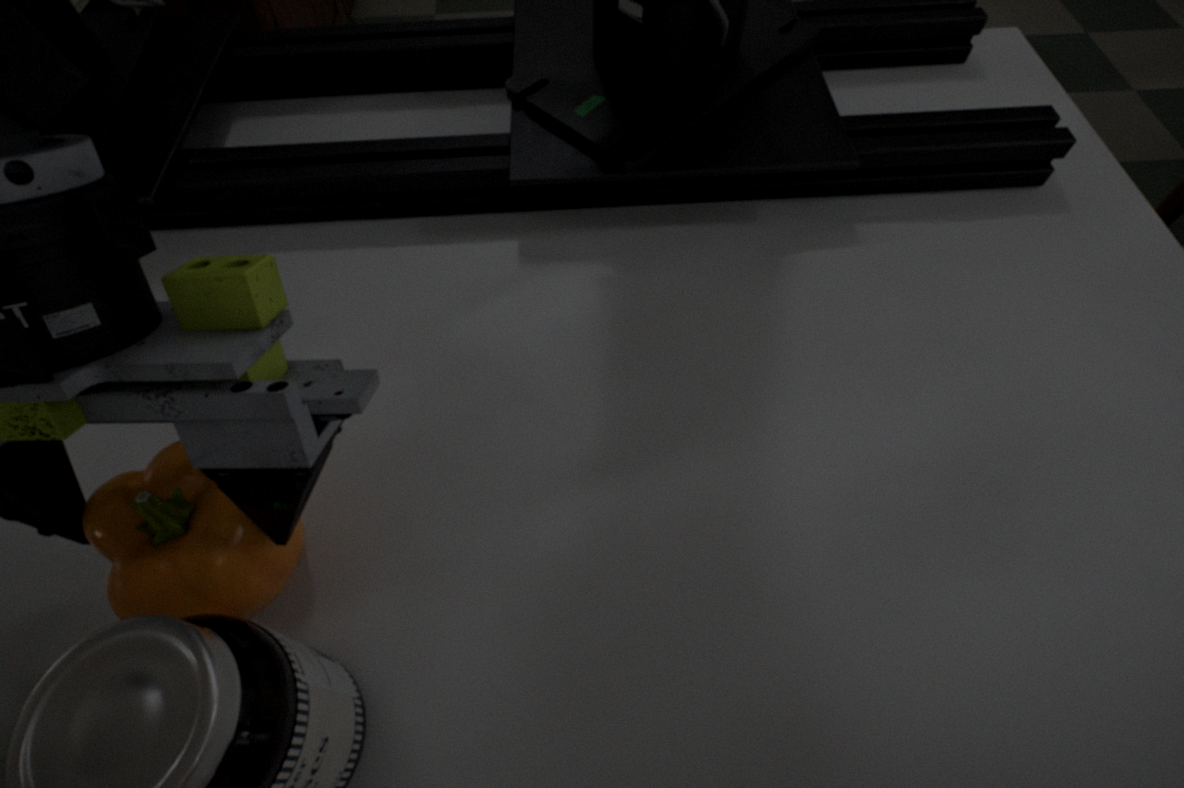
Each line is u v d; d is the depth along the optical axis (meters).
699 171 0.407
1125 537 0.318
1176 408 0.355
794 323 0.396
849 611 0.304
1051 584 0.307
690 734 0.278
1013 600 0.304
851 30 0.506
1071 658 0.289
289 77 0.531
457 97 0.535
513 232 0.447
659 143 0.407
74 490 0.268
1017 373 0.371
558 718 0.284
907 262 0.419
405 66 0.526
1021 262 0.416
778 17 0.481
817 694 0.285
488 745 0.279
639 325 0.399
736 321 0.398
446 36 0.512
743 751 0.274
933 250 0.424
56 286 0.188
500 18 0.524
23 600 0.320
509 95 0.449
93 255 0.191
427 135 0.509
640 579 0.315
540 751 0.277
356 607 0.313
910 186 0.447
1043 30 2.042
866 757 0.272
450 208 0.450
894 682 0.287
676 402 0.369
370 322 0.408
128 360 0.200
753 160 0.410
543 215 0.455
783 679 0.289
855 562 0.316
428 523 0.335
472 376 0.383
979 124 0.434
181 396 0.201
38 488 0.250
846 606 0.305
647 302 0.409
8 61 0.163
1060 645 0.292
